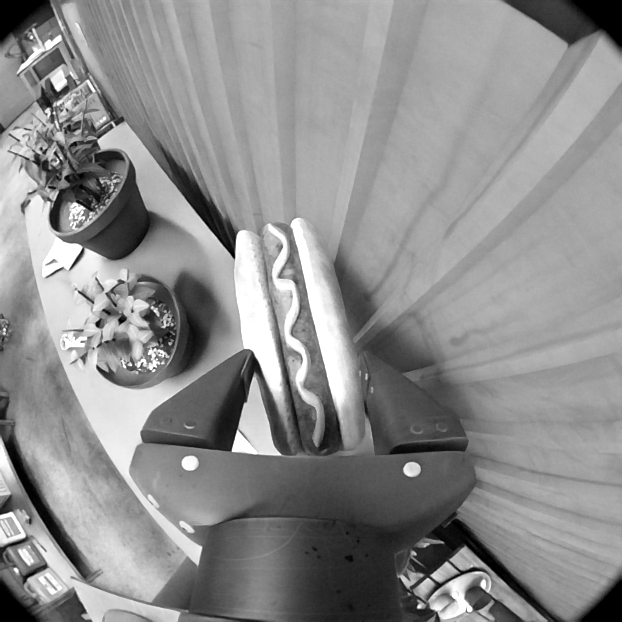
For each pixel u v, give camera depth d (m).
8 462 0.872
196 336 0.484
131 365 0.384
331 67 0.143
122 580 0.929
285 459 0.090
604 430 0.117
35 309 1.334
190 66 0.251
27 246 1.454
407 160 0.160
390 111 0.137
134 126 1.100
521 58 0.059
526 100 0.073
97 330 0.311
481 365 0.215
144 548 1.020
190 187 0.876
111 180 0.430
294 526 0.058
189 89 0.331
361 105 0.139
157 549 1.027
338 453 0.441
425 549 1.068
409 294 0.244
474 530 0.820
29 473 1.051
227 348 0.481
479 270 0.171
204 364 0.472
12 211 1.551
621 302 0.082
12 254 1.438
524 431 0.212
